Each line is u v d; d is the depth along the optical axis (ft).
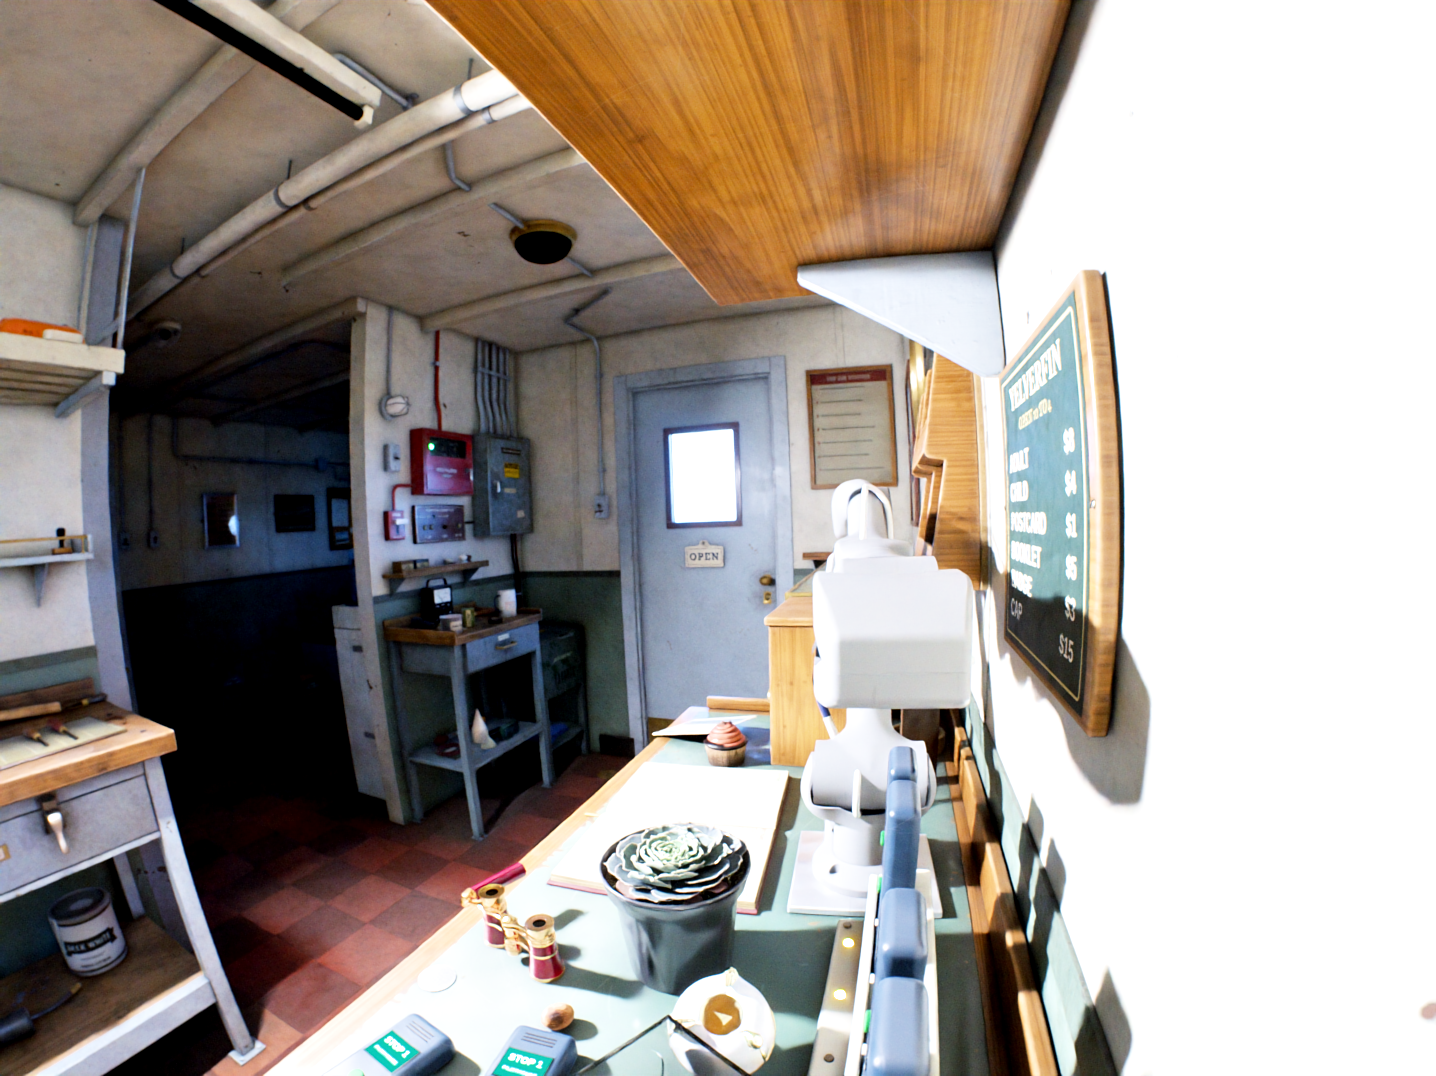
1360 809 0.273
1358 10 0.183
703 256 1.643
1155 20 0.428
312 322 7.064
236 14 1.941
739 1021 0.976
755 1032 0.959
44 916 2.979
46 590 3.392
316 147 3.637
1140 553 0.726
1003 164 1.080
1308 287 0.320
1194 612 0.566
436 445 8.185
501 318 8.356
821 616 0.874
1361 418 0.284
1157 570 0.670
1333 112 0.241
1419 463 0.233
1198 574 0.557
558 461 10.196
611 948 1.460
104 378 2.963
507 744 7.969
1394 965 0.207
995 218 1.335
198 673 11.358
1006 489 1.486
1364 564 0.291
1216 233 0.438
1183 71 0.412
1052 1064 0.784
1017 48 0.721
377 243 5.125
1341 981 0.250
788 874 1.807
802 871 1.774
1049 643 1.073
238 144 3.316
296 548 14.320
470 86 2.974
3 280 2.810
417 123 3.170
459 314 7.667
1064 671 0.964
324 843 6.749
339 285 6.306
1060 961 0.873
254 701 12.827
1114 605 0.794
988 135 0.981
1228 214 0.410
